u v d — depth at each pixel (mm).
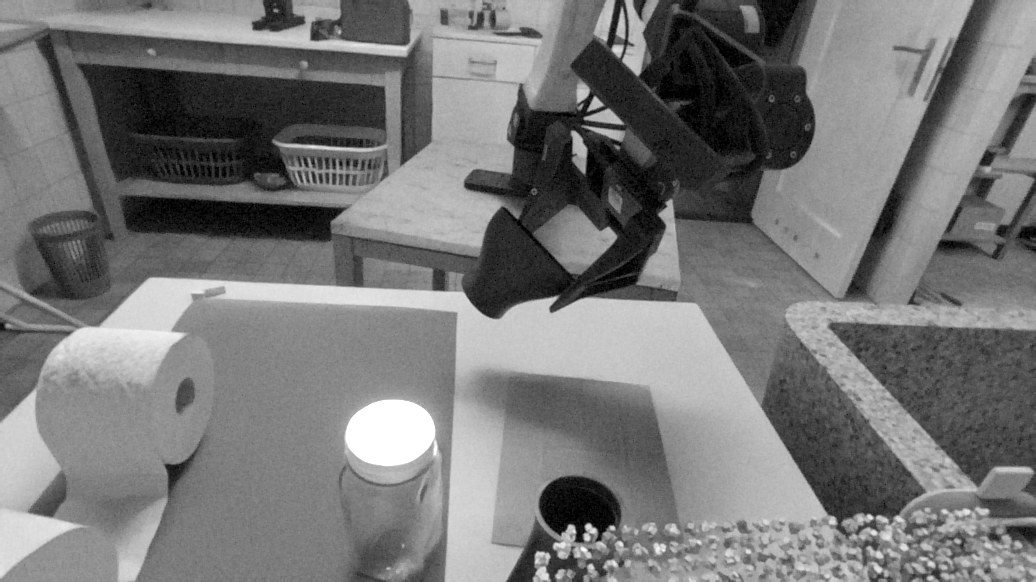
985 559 209
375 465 264
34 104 2001
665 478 418
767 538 211
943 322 641
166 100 2672
